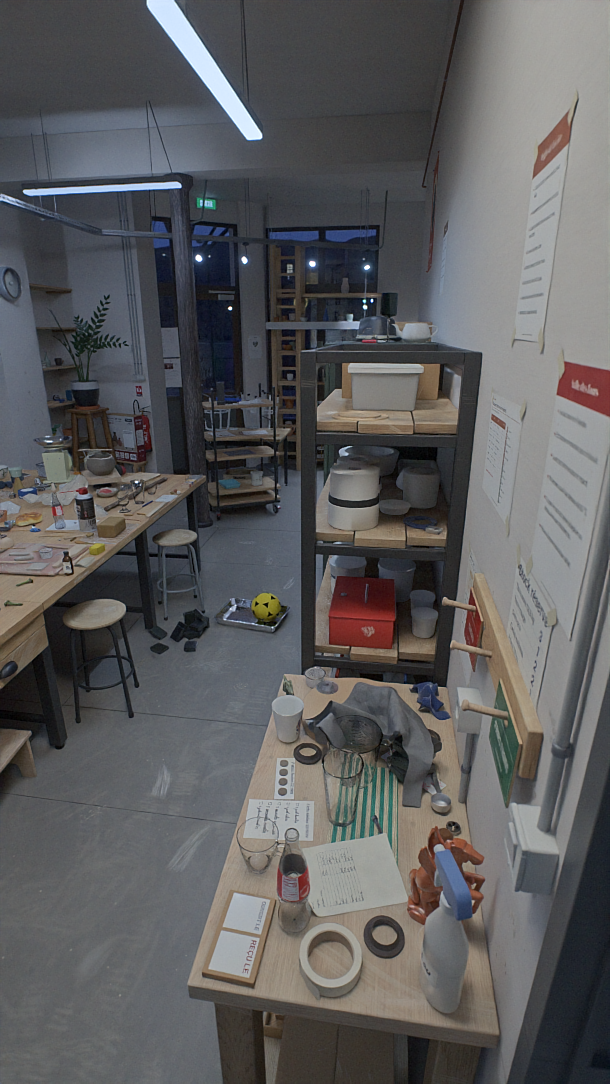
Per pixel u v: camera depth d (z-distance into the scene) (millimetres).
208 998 894
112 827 2184
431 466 2291
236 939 944
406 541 1583
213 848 2096
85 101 3832
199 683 3092
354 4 2700
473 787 1166
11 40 3003
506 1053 790
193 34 1766
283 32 2959
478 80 1622
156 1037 1519
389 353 1369
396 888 1042
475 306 1488
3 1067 1449
